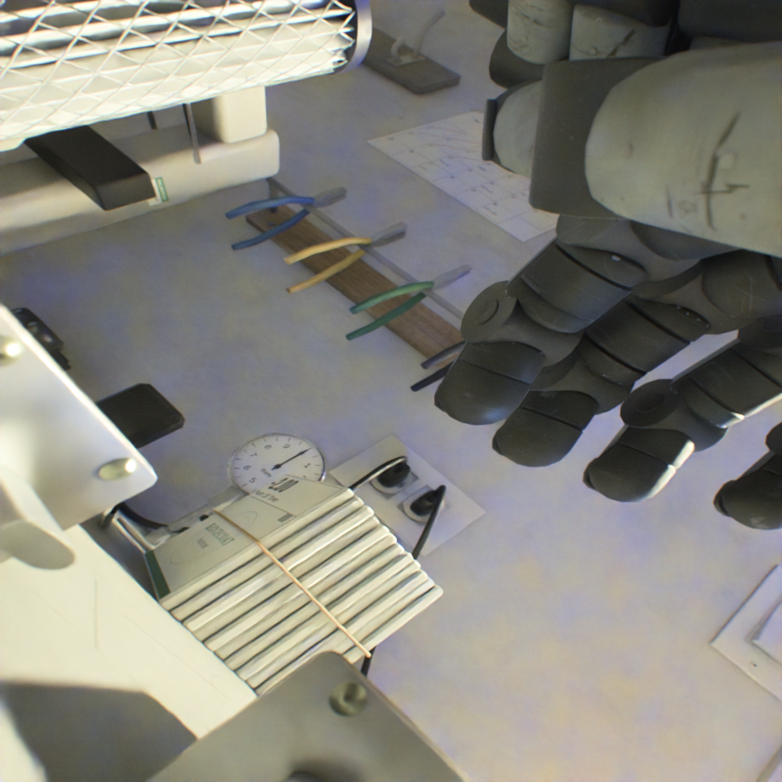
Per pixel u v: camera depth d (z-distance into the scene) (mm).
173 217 603
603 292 141
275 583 204
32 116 208
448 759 69
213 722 120
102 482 77
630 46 136
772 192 62
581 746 378
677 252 125
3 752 51
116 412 351
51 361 63
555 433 176
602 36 136
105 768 65
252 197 640
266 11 236
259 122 480
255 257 588
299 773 65
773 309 142
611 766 374
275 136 502
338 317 559
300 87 789
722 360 170
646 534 477
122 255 562
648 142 76
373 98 802
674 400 176
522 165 118
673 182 74
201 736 105
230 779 65
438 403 174
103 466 75
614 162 83
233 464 319
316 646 209
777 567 473
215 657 190
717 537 486
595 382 176
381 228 644
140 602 163
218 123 460
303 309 558
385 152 728
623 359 167
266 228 599
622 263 135
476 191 711
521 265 645
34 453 67
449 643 403
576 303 144
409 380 529
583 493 490
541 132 98
